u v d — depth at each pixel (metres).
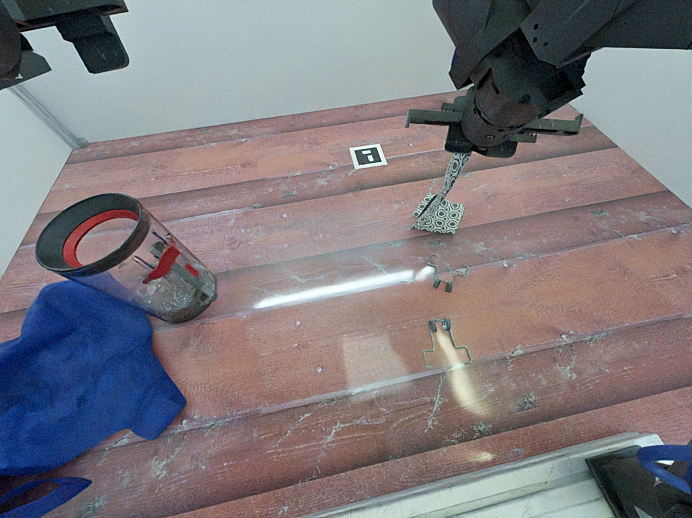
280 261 0.508
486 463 0.339
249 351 0.422
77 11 0.165
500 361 0.402
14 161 0.567
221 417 0.375
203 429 0.368
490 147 0.294
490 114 0.208
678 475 0.200
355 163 0.647
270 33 0.601
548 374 0.391
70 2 0.157
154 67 0.612
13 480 0.345
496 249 0.507
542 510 0.286
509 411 0.368
